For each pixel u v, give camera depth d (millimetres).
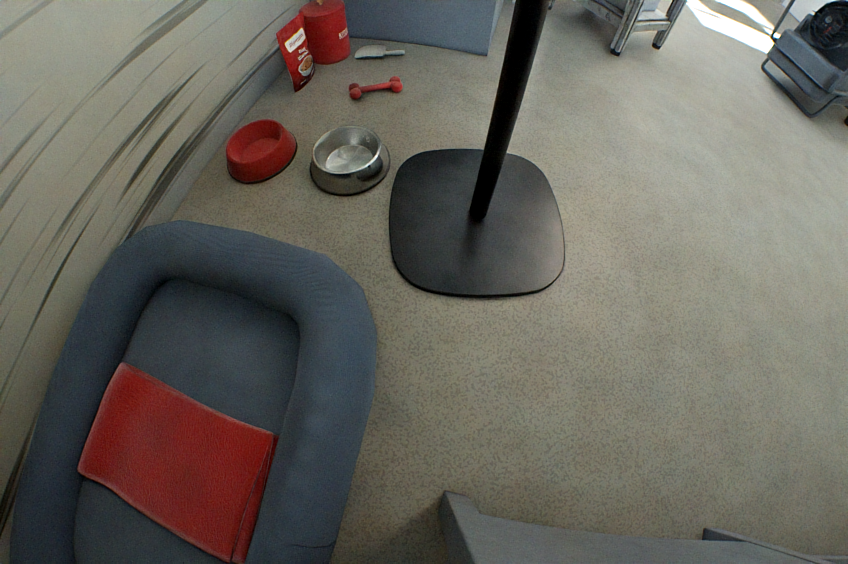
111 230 544
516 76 361
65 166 408
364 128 722
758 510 395
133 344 520
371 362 455
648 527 417
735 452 452
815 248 646
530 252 628
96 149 460
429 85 872
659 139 800
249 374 503
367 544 433
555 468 477
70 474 374
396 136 782
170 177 657
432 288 601
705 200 709
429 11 856
